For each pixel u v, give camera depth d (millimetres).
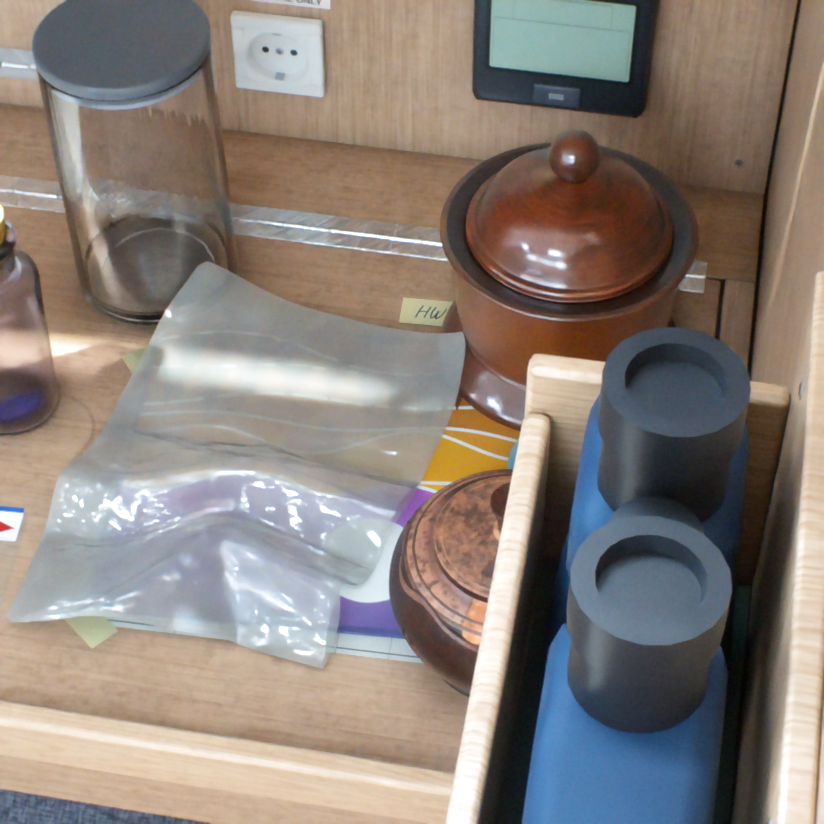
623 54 1263
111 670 1099
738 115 1303
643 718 555
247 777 1050
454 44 1302
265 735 1072
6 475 1190
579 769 556
